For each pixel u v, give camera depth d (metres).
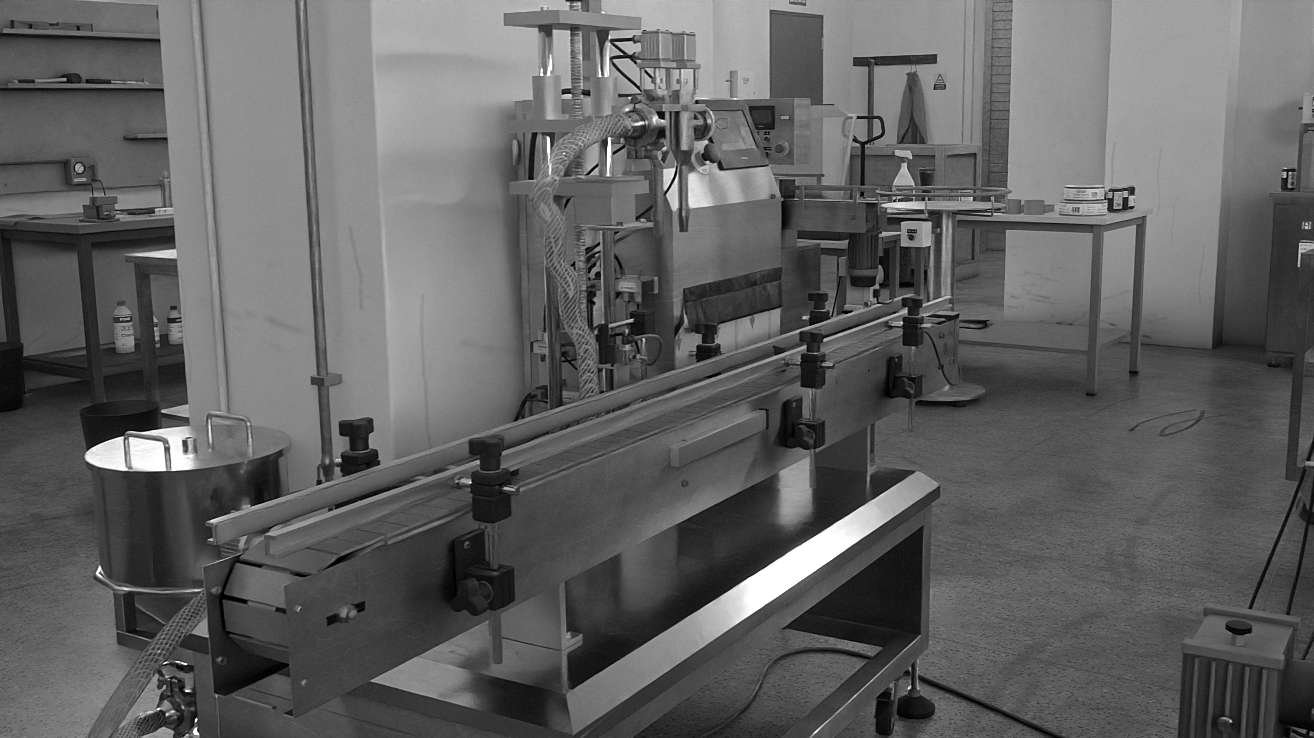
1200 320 7.127
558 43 2.814
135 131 6.811
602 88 2.359
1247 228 7.118
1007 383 6.326
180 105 2.753
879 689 2.643
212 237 2.734
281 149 2.595
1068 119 7.573
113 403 4.820
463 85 2.602
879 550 2.581
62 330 6.641
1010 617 3.411
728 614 2.068
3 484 4.811
